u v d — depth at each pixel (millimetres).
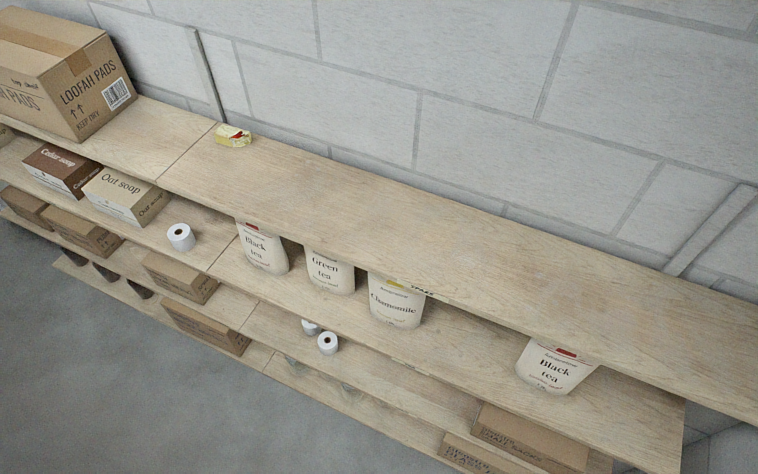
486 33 670
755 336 765
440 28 695
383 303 1112
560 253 868
